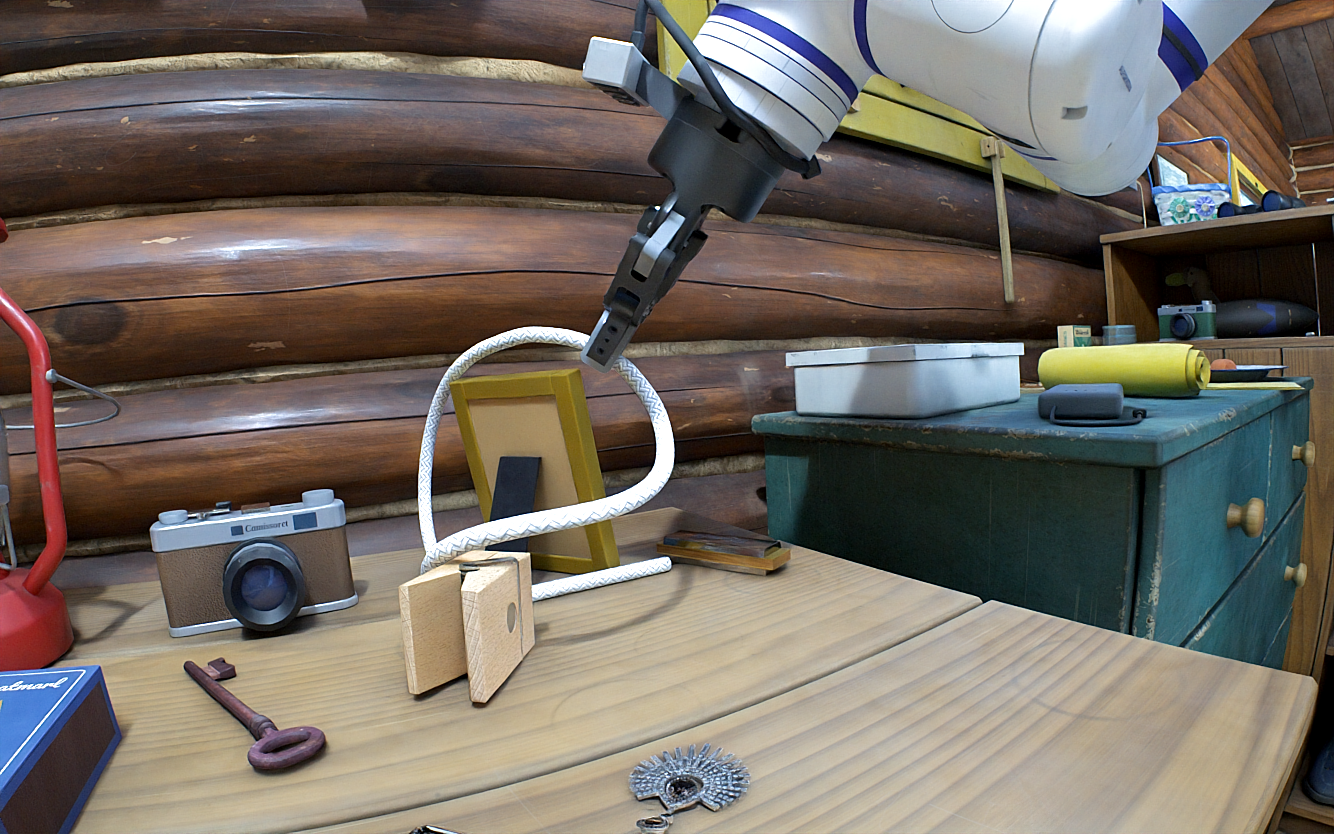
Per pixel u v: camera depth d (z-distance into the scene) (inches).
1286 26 92.77
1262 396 20.91
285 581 13.53
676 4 26.25
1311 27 92.66
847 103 13.29
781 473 27.42
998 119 10.31
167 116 17.10
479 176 24.42
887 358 22.02
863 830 6.78
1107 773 6.86
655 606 15.42
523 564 12.84
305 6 19.65
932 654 11.44
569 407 16.36
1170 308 44.39
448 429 23.33
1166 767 6.61
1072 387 20.39
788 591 15.86
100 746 7.07
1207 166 74.45
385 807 7.49
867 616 13.75
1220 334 43.78
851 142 33.64
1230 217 36.39
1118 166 13.35
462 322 23.92
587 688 11.22
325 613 15.00
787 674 11.35
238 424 19.49
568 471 17.14
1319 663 31.67
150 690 9.82
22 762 4.85
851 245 34.26
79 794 5.95
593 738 9.46
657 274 13.44
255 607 13.03
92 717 7.09
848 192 33.64
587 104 25.81
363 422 21.80
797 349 33.68
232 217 19.62
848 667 11.35
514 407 17.22
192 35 18.04
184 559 12.84
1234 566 19.27
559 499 17.59
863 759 8.33
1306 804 31.24
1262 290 44.03
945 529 19.99
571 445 16.71
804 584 16.29
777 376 31.30
